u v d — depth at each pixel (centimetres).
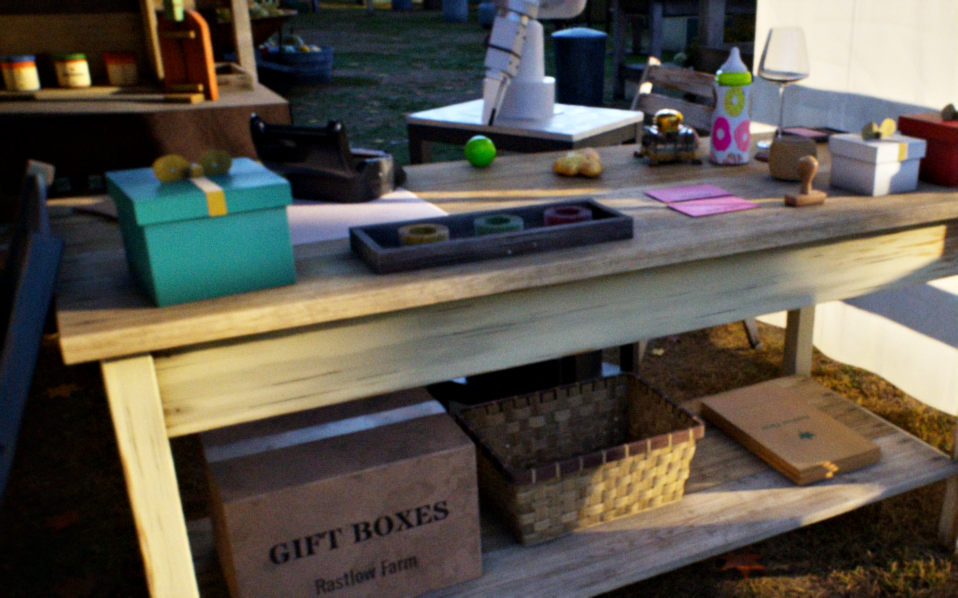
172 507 115.2
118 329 102.7
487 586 154.9
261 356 116.3
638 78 744.2
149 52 320.6
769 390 216.7
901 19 240.7
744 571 192.4
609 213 139.1
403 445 147.2
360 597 147.1
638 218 146.7
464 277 120.1
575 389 187.6
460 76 892.4
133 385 108.3
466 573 155.4
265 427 152.1
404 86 825.2
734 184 168.4
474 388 235.6
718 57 508.4
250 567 136.5
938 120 169.7
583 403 189.2
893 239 162.4
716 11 514.5
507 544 165.8
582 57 717.9
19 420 113.0
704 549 165.2
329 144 142.8
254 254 112.9
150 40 310.2
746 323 293.2
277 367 117.7
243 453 144.3
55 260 109.2
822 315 287.3
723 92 178.1
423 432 151.2
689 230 140.9
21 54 298.6
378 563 146.7
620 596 185.0
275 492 134.5
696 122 270.0
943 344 248.7
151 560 116.1
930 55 234.5
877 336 268.5
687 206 152.8
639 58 1044.1
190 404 114.1
